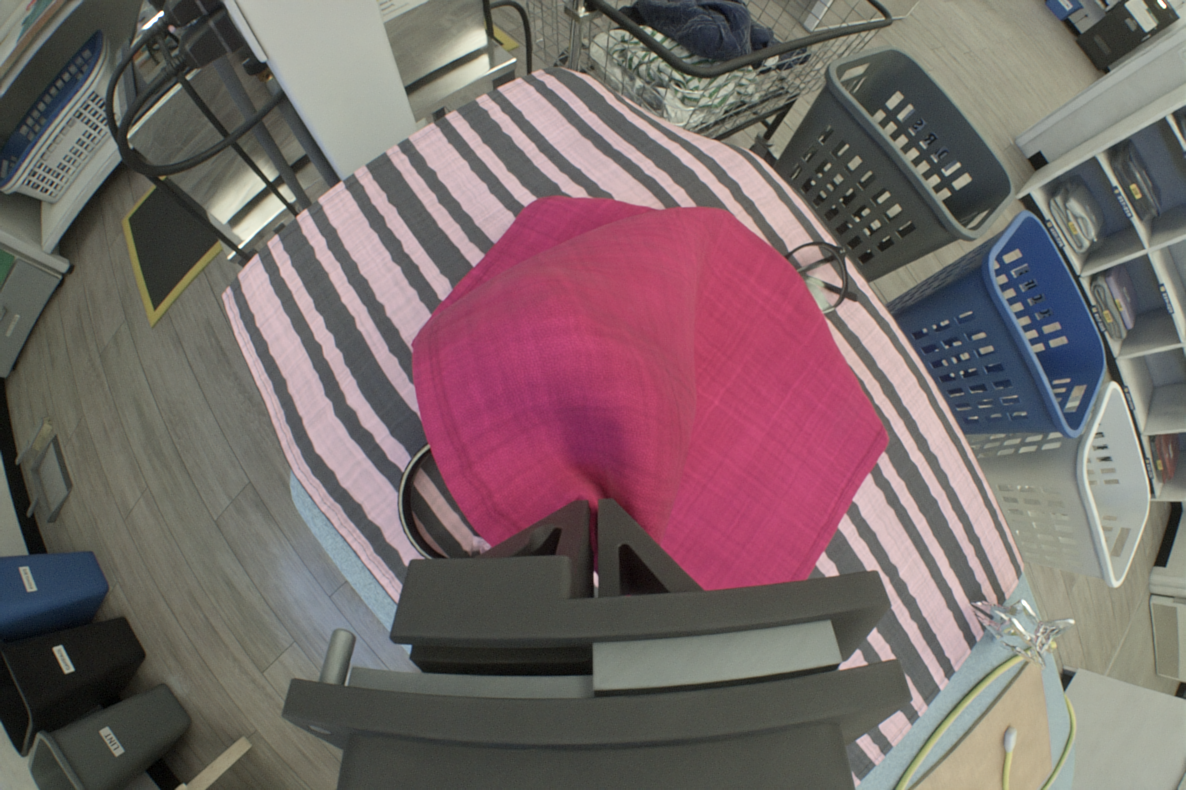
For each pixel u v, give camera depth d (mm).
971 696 282
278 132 358
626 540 115
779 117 1015
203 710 910
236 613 959
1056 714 312
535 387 131
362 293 250
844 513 270
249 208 415
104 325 887
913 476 282
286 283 240
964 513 288
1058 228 1396
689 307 187
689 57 737
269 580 984
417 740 59
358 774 55
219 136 296
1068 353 826
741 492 260
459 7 373
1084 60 2073
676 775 56
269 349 238
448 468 132
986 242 816
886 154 668
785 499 264
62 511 826
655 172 264
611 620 72
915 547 280
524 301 135
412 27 360
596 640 71
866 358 278
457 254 256
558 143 270
